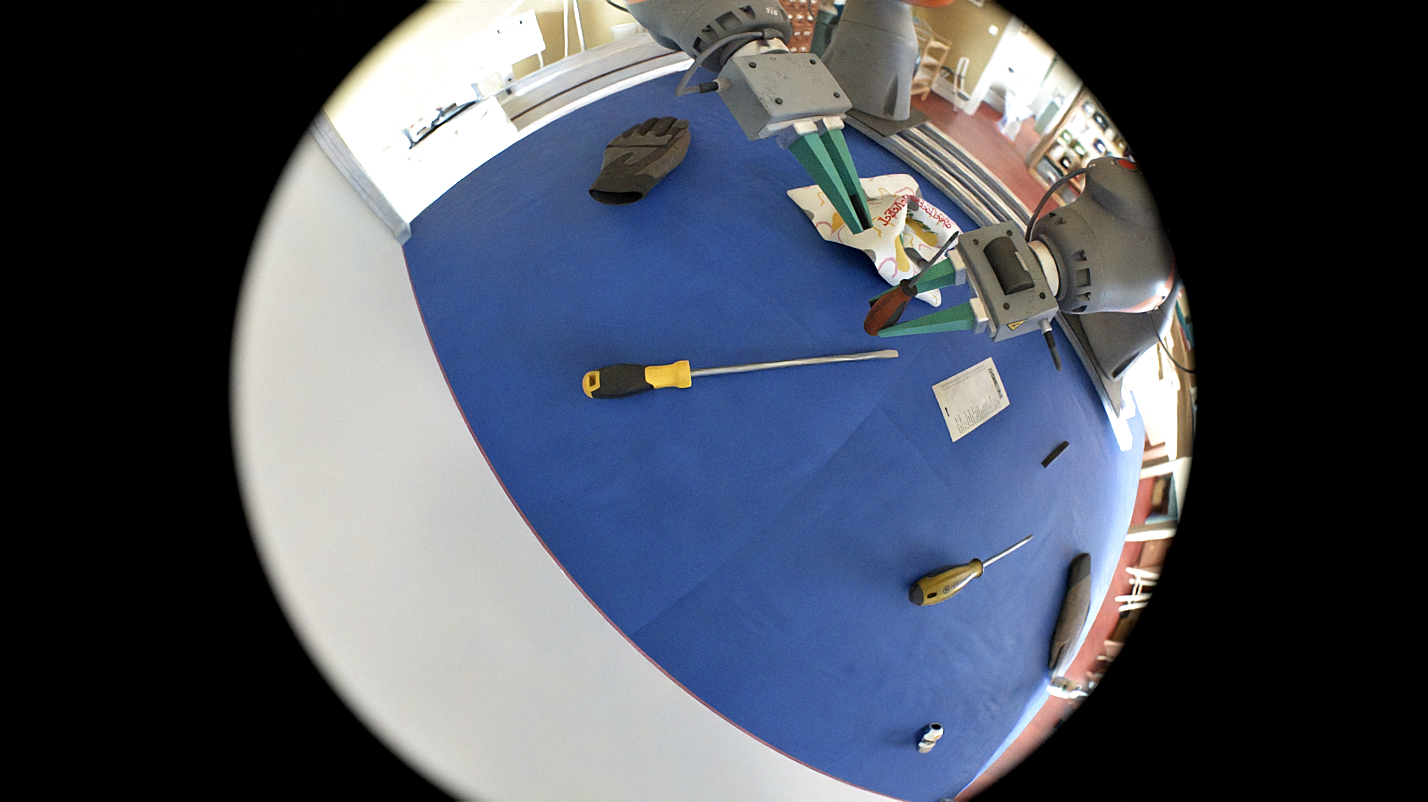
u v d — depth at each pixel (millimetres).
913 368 359
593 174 430
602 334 355
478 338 350
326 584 57
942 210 450
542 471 312
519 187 425
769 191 427
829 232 408
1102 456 336
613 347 351
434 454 223
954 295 396
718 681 258
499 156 455
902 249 339
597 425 328
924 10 1374
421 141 511
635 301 368
